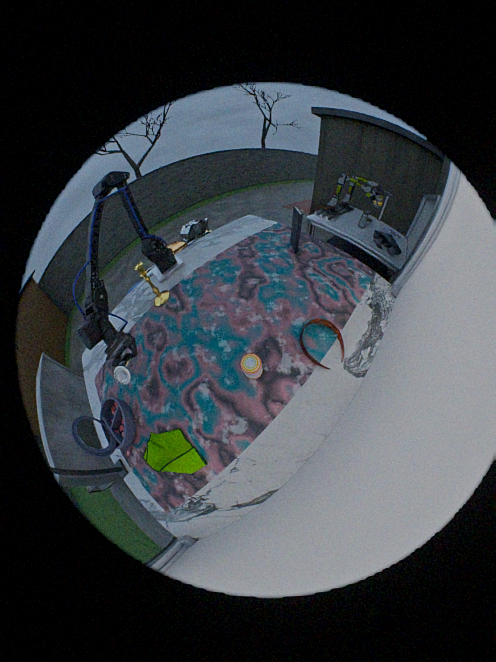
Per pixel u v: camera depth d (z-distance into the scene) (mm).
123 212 1869
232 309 520
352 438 242
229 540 144
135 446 310
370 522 55
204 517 230
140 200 2023
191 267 630
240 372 431
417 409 133
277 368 435
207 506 253
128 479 242
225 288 562
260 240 706
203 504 255
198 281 585
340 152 1037
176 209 3123
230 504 264
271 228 768
